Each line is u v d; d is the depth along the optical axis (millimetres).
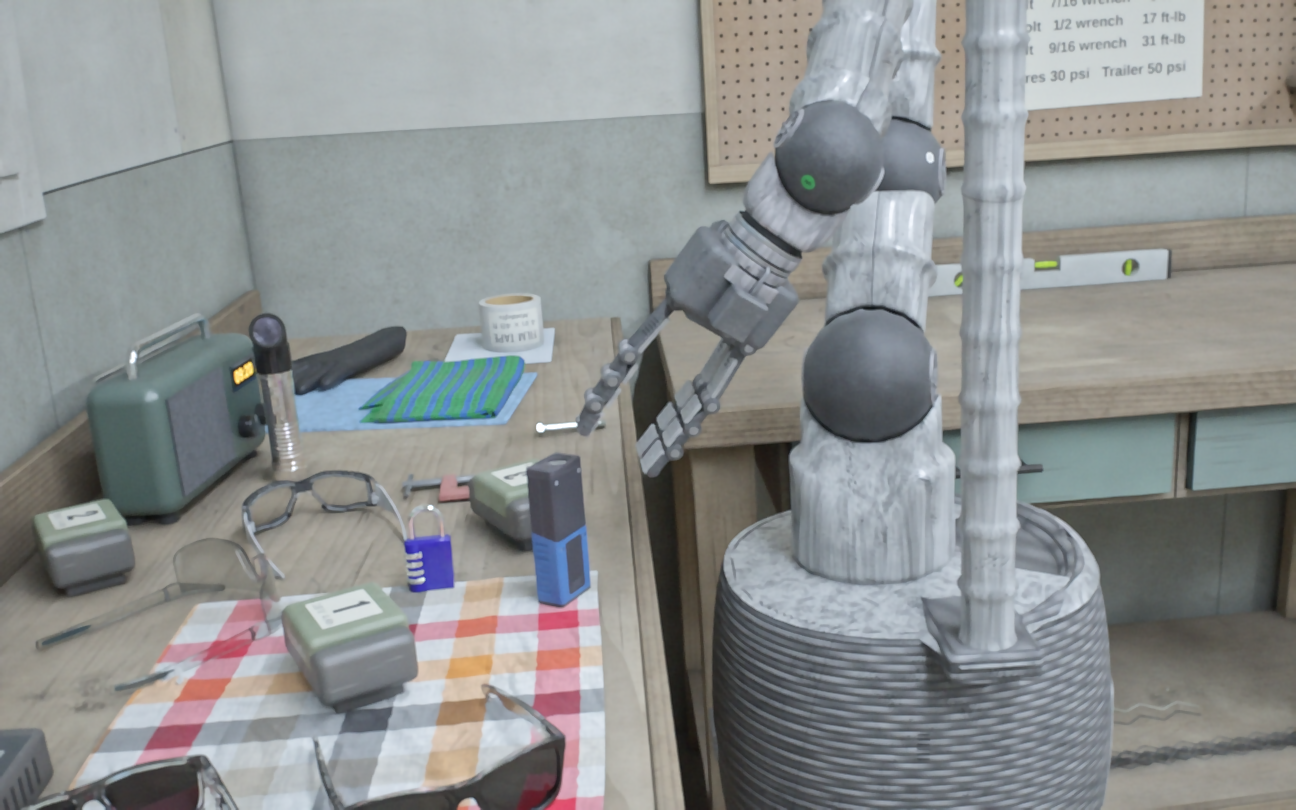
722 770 1239
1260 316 1899
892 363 1112
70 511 1183
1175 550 2442
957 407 1610
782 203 930
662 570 2384
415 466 1443
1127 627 2430
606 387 995
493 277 2207
